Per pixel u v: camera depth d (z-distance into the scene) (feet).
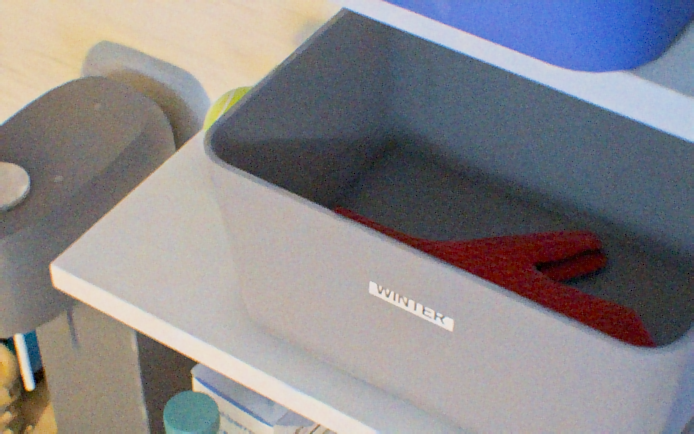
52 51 4.718
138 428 4.768
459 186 3.778
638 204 3.583
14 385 4.995
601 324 3.367
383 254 2.998
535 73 2.297
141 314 3.530
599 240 3.583
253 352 3.432
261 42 4.154
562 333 2.836
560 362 2.898
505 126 3.687
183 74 4.423
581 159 3.610
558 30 2.162
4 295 3.959
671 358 2.778
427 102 3.784
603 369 2.837
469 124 3.747
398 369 3.242
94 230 3.712
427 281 2.973
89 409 4.878
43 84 4.848
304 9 3.986
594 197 3.645
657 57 2.229
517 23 2.196
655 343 3.410
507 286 3.452
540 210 3.714
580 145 3.590
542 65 2.281
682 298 3.504
